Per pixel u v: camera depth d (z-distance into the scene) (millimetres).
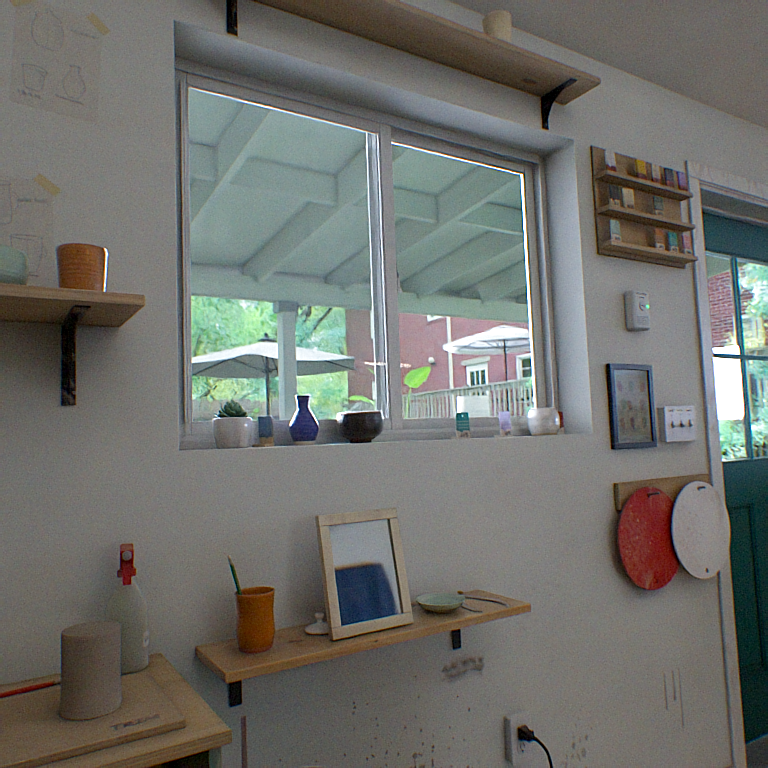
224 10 1433
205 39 1439
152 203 1312
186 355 1436
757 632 2535
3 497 1131
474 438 1721
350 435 1540
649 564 1950
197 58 1509
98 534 1205
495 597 1563
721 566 2107
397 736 1495
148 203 1308
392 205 1784
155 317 1295
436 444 1628
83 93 1261
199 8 1403
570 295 2011
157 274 1305
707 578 2063
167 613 1256
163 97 1344
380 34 1609
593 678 1840
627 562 1901
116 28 1306
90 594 1189
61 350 1197
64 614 1164
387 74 1653
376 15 1536
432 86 1727
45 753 820
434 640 1572
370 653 1478
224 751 1288
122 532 1227
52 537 1165
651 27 2030
